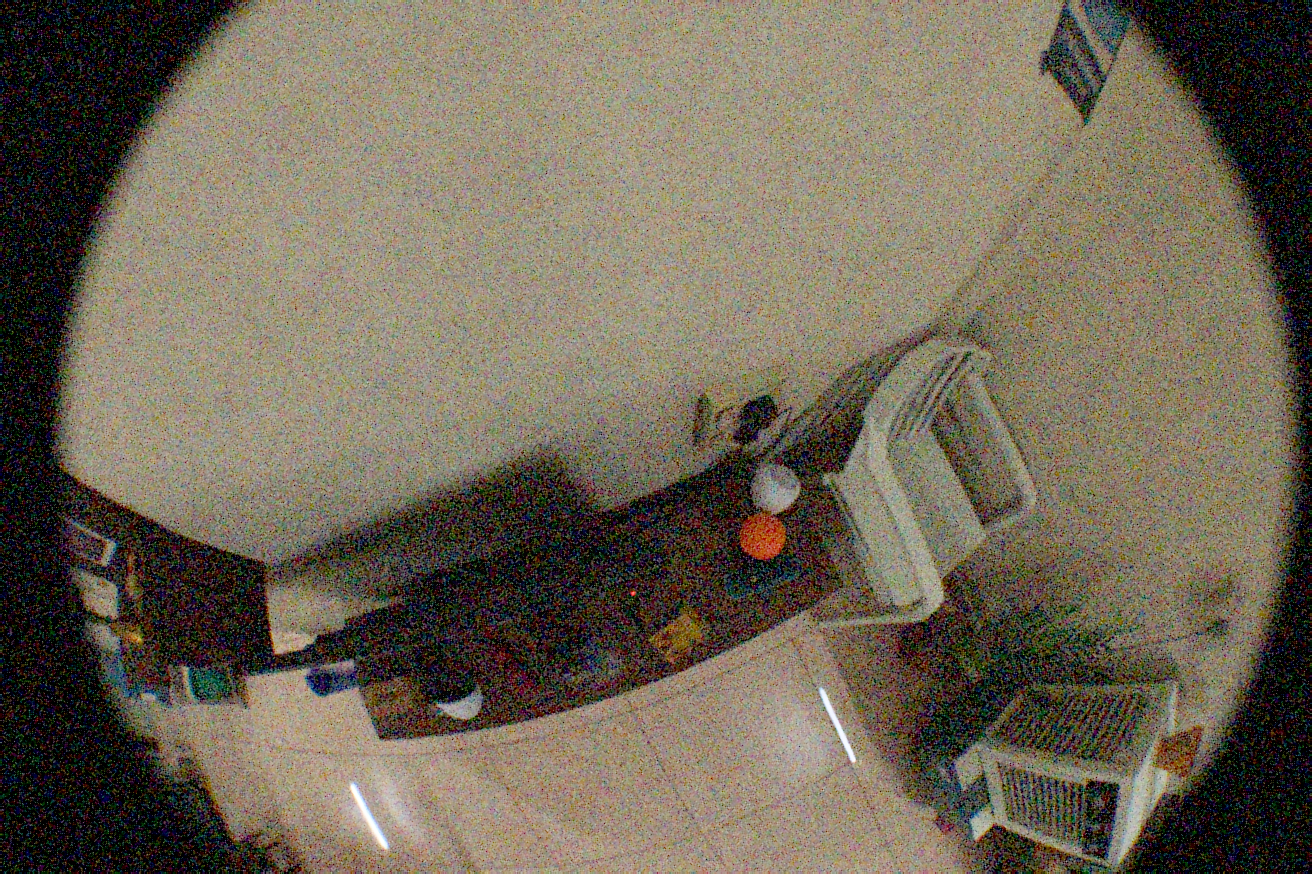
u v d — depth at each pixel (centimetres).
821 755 88.7
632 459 62.9
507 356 29.5
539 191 17.9
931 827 63.9
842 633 109.1
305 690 77.2
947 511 85.3
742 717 96.7
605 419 47.0
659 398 48.2
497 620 25.7
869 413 65.8
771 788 83.5
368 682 54.8
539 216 19.5
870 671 102.2
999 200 32.2
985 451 85.3
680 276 30.1
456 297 21.7
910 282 46.4
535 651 64.6
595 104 14.1
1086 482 50.8
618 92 13.8
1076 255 37.4
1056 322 50.0
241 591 23.9
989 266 51.4
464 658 62.1
